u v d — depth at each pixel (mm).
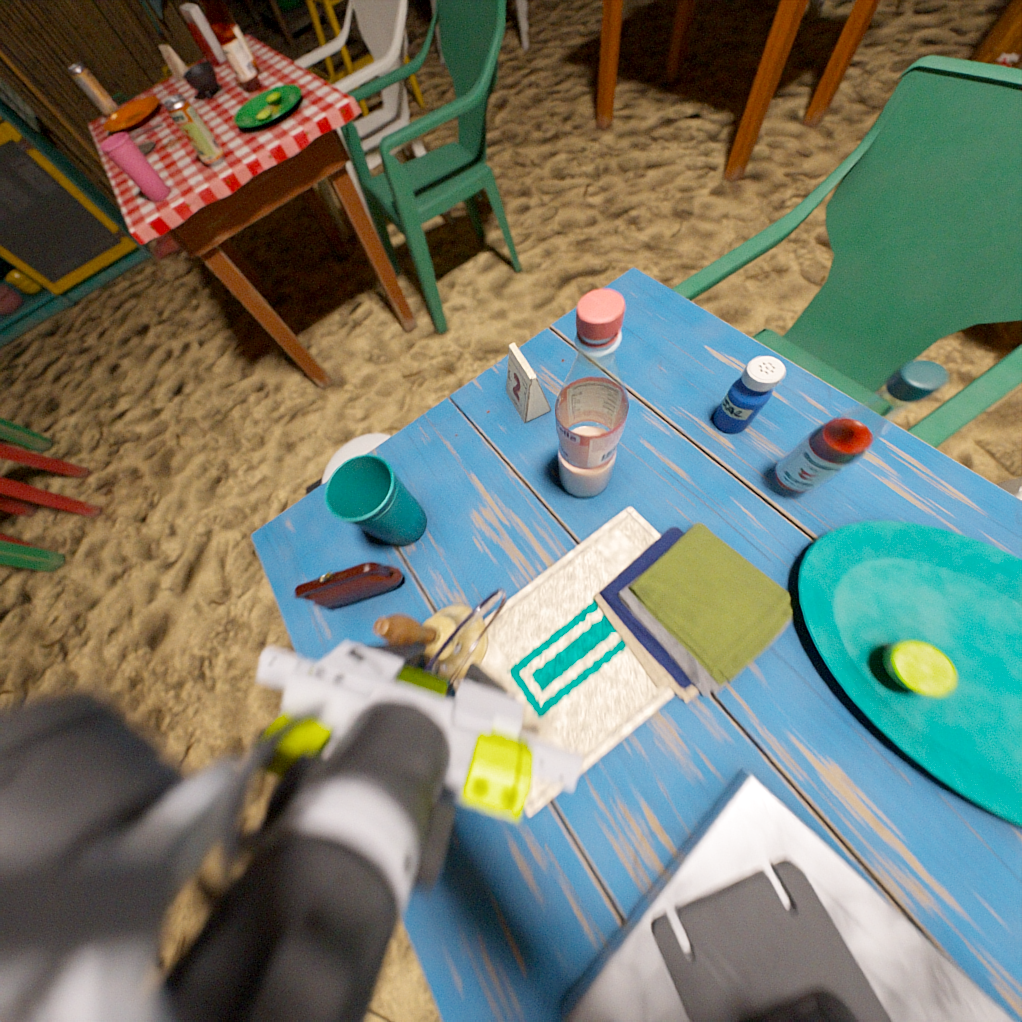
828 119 1730
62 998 56
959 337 1211
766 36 2095
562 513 434
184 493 1605
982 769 284
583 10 2666
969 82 518
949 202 581
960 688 306
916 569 343
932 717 302
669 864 301
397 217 1331
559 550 417
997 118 514
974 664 310
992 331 1196
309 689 184
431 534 456
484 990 293
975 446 1076
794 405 430
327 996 79
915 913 267
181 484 1624
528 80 2425
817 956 250
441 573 434
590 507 430
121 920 63
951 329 640
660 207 1717
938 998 240
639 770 328
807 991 244
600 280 1610
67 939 57
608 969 273
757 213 1589
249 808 1077
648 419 460
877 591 342
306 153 1070
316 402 1658
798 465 349
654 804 317
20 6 1863
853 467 391
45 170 1997
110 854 69
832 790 300
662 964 269
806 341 827
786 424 423
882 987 246
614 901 299
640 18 2459
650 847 307
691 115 1942
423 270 1423
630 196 1790
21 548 1460
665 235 1643
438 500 472
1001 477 1030
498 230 1886
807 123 1729
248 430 1672
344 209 1254
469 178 1354
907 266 650
